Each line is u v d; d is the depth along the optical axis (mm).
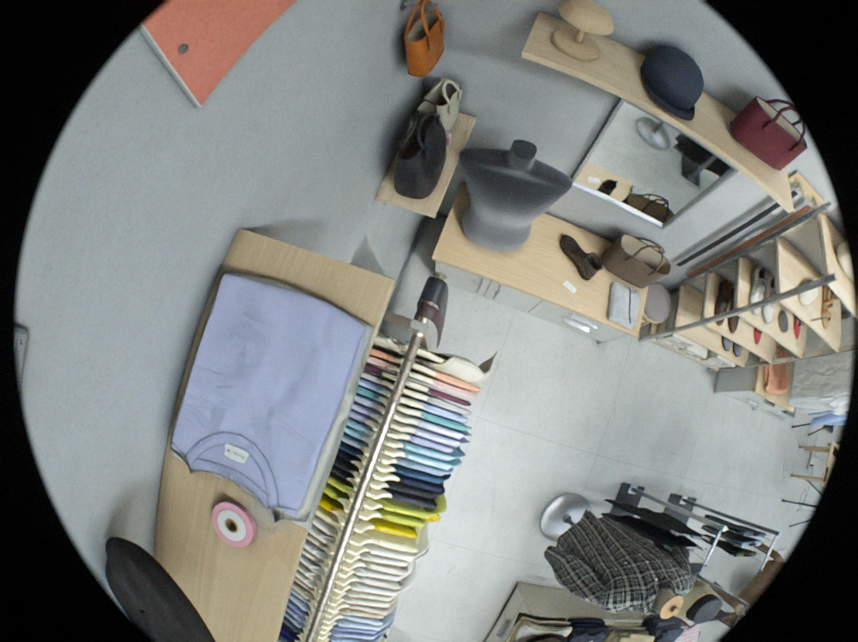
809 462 2077
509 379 2249
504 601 2017
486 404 2226
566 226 1871
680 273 1829
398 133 1247
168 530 511
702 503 2096
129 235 347
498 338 2285
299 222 829
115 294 352
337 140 834
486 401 2229
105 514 360
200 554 507
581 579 1176
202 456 510
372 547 1065
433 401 1140
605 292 1818
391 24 766
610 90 720
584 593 1078
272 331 537
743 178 945
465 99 1274
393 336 2285
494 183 1287
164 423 527
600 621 1543
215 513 506
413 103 1252
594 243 1858
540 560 2066
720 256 1418
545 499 2134
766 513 2043
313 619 807
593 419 2210
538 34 730
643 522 1807
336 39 592
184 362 557
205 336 535
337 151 862
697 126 696
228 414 520
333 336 543
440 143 1156
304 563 1052
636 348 2278
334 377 537
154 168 346
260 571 507
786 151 580
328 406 533
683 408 2213
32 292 204
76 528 280
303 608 996
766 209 955
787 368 1752
